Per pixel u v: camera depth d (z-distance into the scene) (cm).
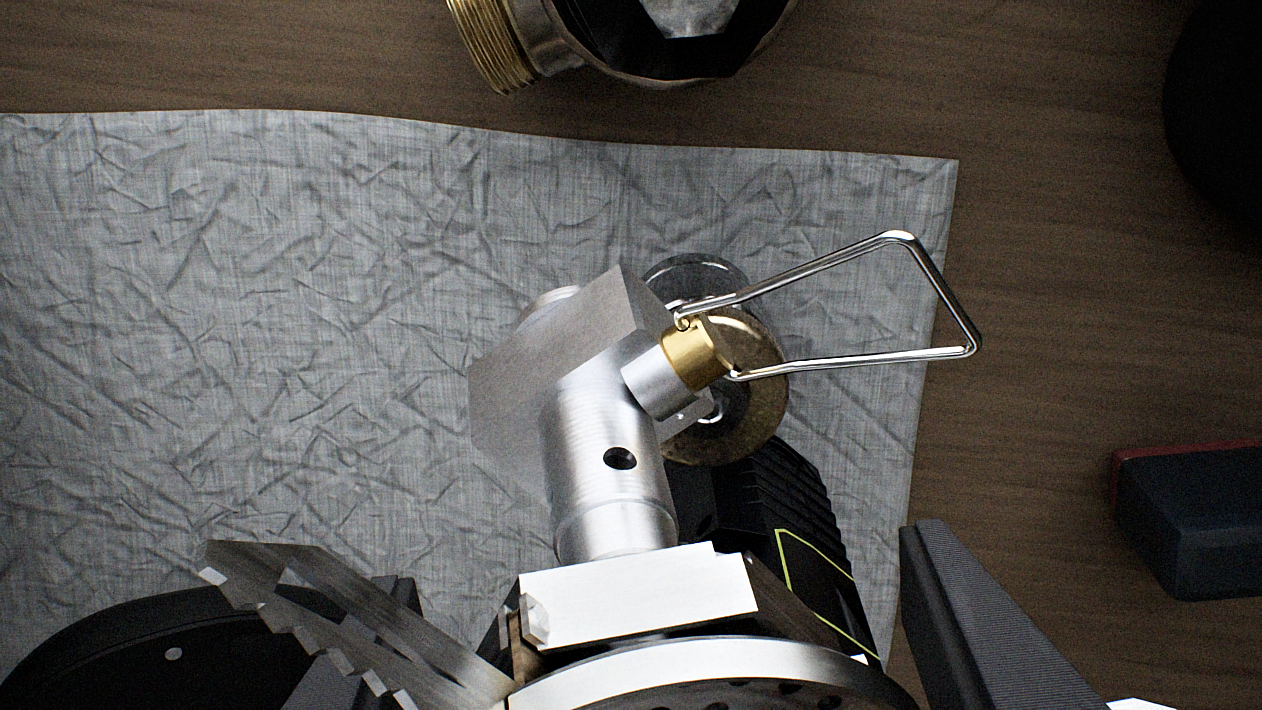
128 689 32.3
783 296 34.0
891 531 37.0
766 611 13.0
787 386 27.9
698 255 31.8
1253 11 28.3
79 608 37.9
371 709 12.2
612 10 18.9
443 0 30.7
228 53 31.2
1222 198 30.5
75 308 33.9
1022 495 36.6
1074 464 36.2
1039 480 36.4
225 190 32.6
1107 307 34.2
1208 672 39.3
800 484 32.5
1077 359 34.9
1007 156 32.5
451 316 34.1
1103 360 34.9
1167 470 33.9
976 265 33.7
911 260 33.5
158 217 32.9
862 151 32.4
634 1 18.4
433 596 37.8
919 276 33.7
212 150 32.1
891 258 33.5
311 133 32.0
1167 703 39.8
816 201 32.8
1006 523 37.0
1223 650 39.0
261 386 34.9
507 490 36.4
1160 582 32.5
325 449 35.8
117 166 32.3
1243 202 29.9
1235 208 30.2
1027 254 33.6
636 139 32.2
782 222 33.1
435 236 33.2
